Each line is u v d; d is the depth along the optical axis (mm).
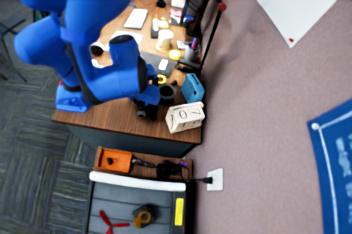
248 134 360
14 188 852
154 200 480
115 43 317
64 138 1157
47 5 200
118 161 651
